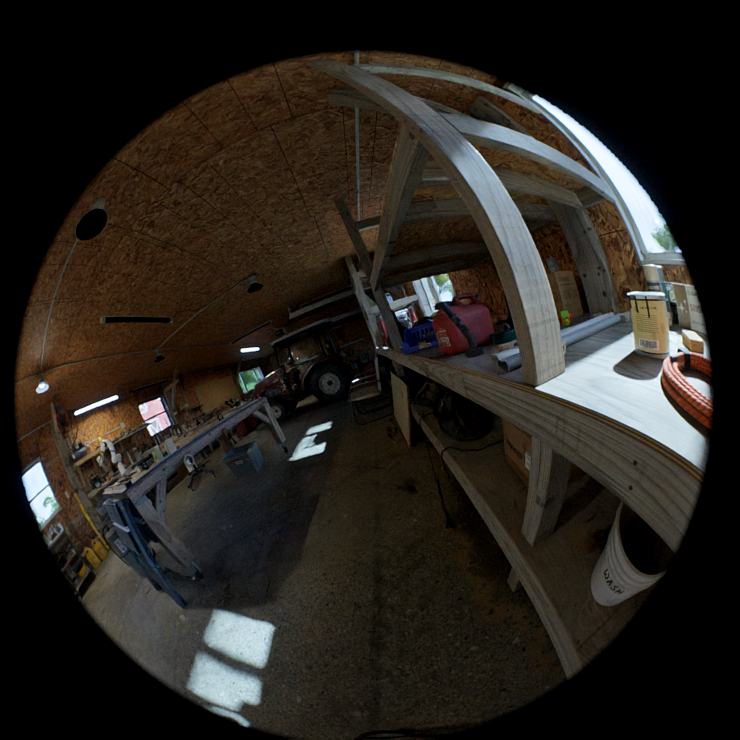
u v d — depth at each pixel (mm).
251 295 2841
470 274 1730
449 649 384
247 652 425
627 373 156
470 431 1106
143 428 3187
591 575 180
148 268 927
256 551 1299
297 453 3060
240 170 628
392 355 1945
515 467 729
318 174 965
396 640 509
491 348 647
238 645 460
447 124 138
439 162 201
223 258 1552
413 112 129
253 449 2915
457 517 1123
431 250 1091
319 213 1523
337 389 5290
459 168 182
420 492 1484
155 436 3582
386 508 1450
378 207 1679
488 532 914
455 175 198
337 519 1493
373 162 945
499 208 202
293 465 2702
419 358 1000
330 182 1103
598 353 262
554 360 267
